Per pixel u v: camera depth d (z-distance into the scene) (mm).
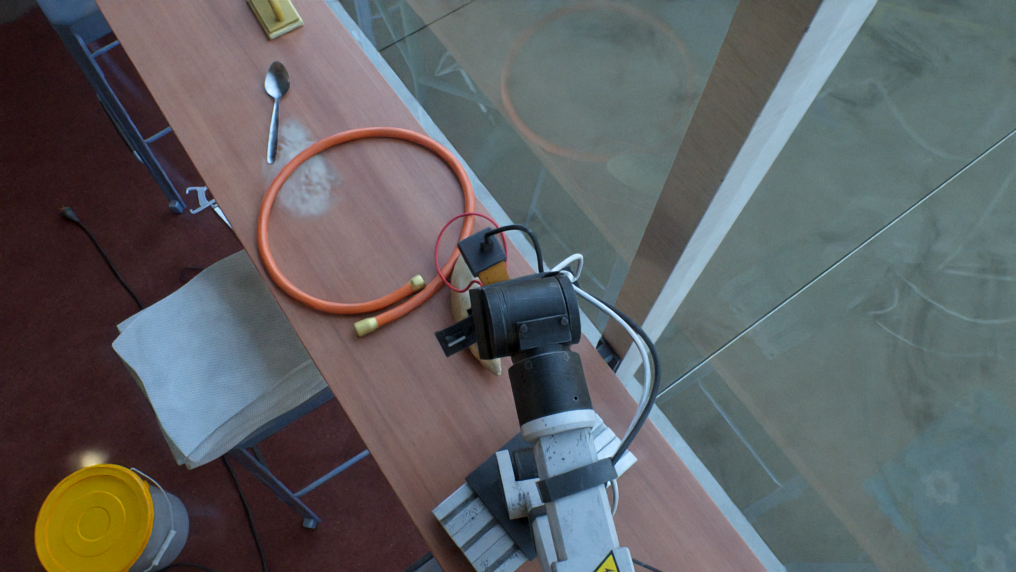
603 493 524
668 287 804
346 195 1126
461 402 999
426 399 1000
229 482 1994
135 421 2061
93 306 2199
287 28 1243
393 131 1153
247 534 1941
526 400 542
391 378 1012
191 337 1246
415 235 1098
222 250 2269
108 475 1720
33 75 2541
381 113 1185
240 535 1940
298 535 1940
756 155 574
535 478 768
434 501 948
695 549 923
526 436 541
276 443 2035
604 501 521
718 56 496
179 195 2347
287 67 1223
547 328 554
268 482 1561
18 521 1955
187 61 1229
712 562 916
